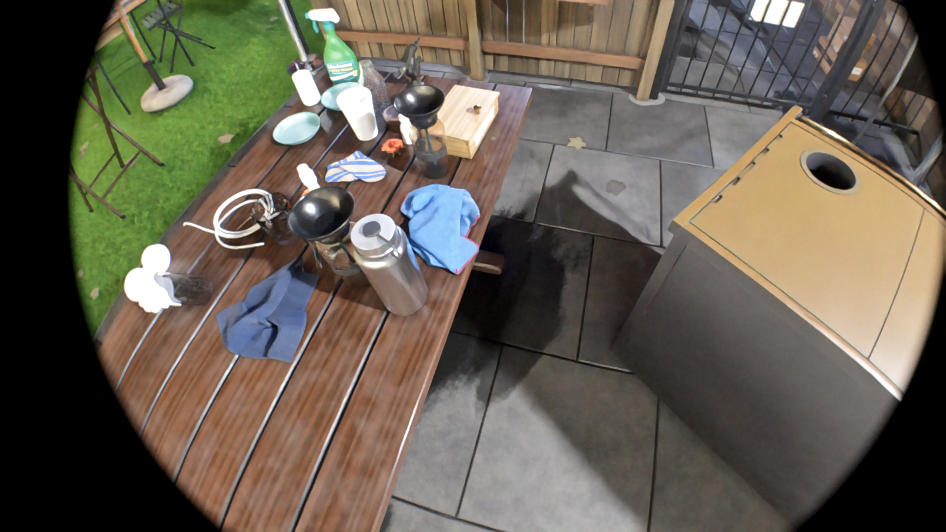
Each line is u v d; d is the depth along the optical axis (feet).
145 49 11.217
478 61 8.345
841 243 2.403
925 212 2.538
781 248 2.402
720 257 2.398
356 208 3.097
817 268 2.290
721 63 9.105
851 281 2.213
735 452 3.533
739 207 2.637
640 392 4.380
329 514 1.751
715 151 7.034
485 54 8.449
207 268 2.738
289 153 3.566
